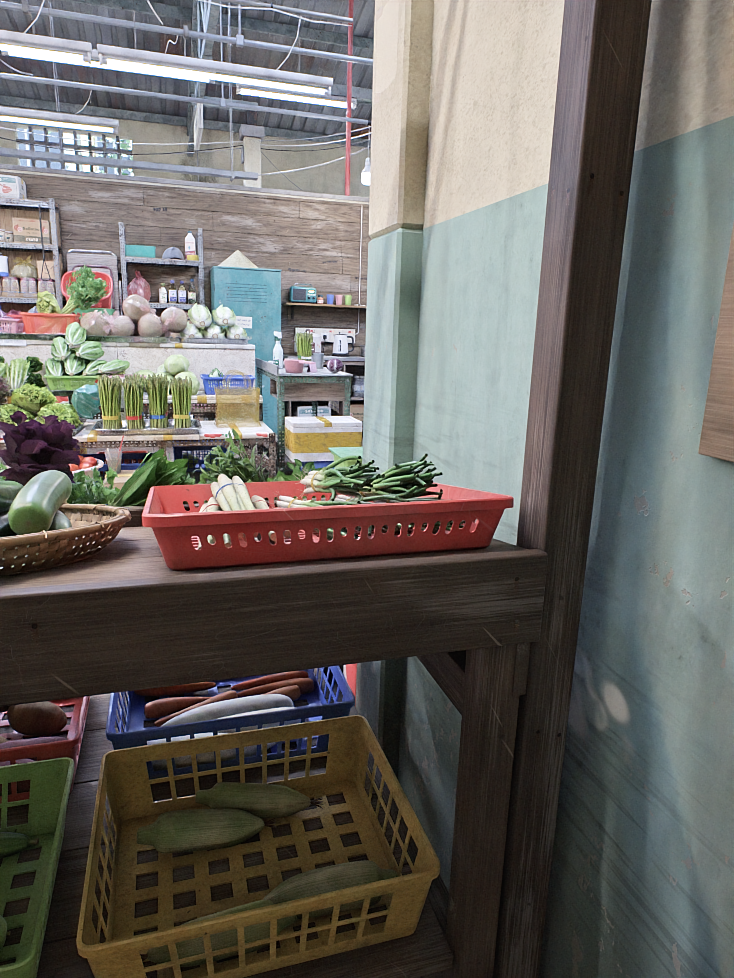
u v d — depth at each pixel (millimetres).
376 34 1299
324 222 6472
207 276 6278
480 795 792
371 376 1427
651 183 665
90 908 796
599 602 776
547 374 702
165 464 1033
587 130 625
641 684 712
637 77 627
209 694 1451
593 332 679
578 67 629
